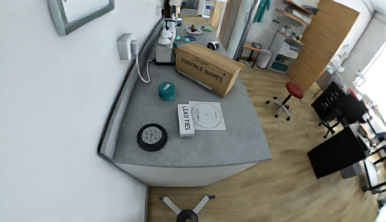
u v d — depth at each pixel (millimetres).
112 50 348
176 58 586
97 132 295
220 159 369
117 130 368
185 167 361
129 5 398
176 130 422
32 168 95
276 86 2296
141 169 397
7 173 55
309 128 1638
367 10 1097
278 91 2189
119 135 380
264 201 943
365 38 1570
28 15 74
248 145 408
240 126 460
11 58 67
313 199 889
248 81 2241
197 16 5645
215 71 496
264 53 2432
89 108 259
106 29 288
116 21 333
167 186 963
